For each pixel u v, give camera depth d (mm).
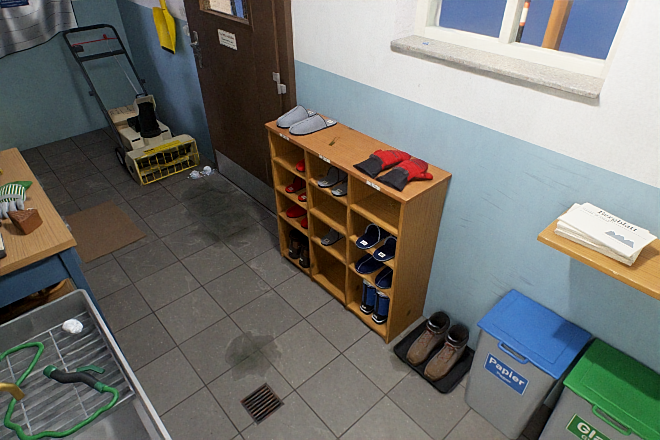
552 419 1531
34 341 1507
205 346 2156
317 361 2079
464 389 1953
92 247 2777
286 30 2115
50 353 1597
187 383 1990
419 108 1737
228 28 2474
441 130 1699
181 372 2037
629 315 1426
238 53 2505
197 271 2596
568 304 1587
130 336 2210
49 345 1582
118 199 3237
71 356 1449
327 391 1951
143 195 3278
